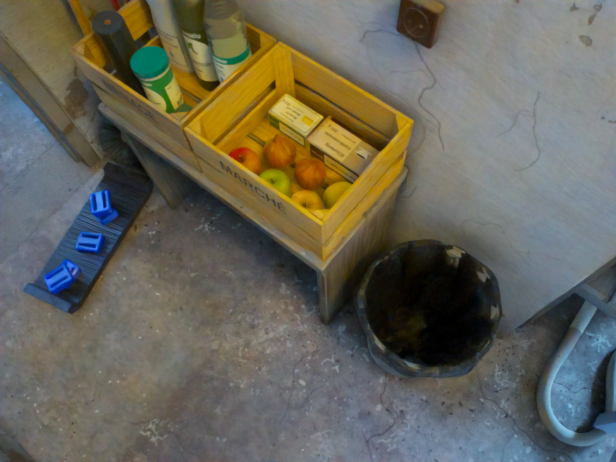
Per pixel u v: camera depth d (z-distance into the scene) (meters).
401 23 0.652
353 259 1.074
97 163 1.514
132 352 1.302
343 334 1.315
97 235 1.368
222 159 0.803
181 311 1.341
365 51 0.778
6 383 1.273
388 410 1.245
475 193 0.889
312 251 0.877
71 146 1.408
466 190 0.900
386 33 0.716
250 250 1.404
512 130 0.707
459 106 0.740
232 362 1.291
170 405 1.253
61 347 1.307
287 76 0.925
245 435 1.226
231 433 1.228
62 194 1.472
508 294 1.104
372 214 0.934
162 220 1.439
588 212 0.735
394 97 0.825
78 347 1.307
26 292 1.310
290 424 1.235
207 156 0.842
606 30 0.508
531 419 1.236
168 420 1.240
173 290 1.363
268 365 1.288
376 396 1.258
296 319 1.331
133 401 1.257
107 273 1.382
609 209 0.701
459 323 1.076
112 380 1.276
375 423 1.235
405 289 1.137
